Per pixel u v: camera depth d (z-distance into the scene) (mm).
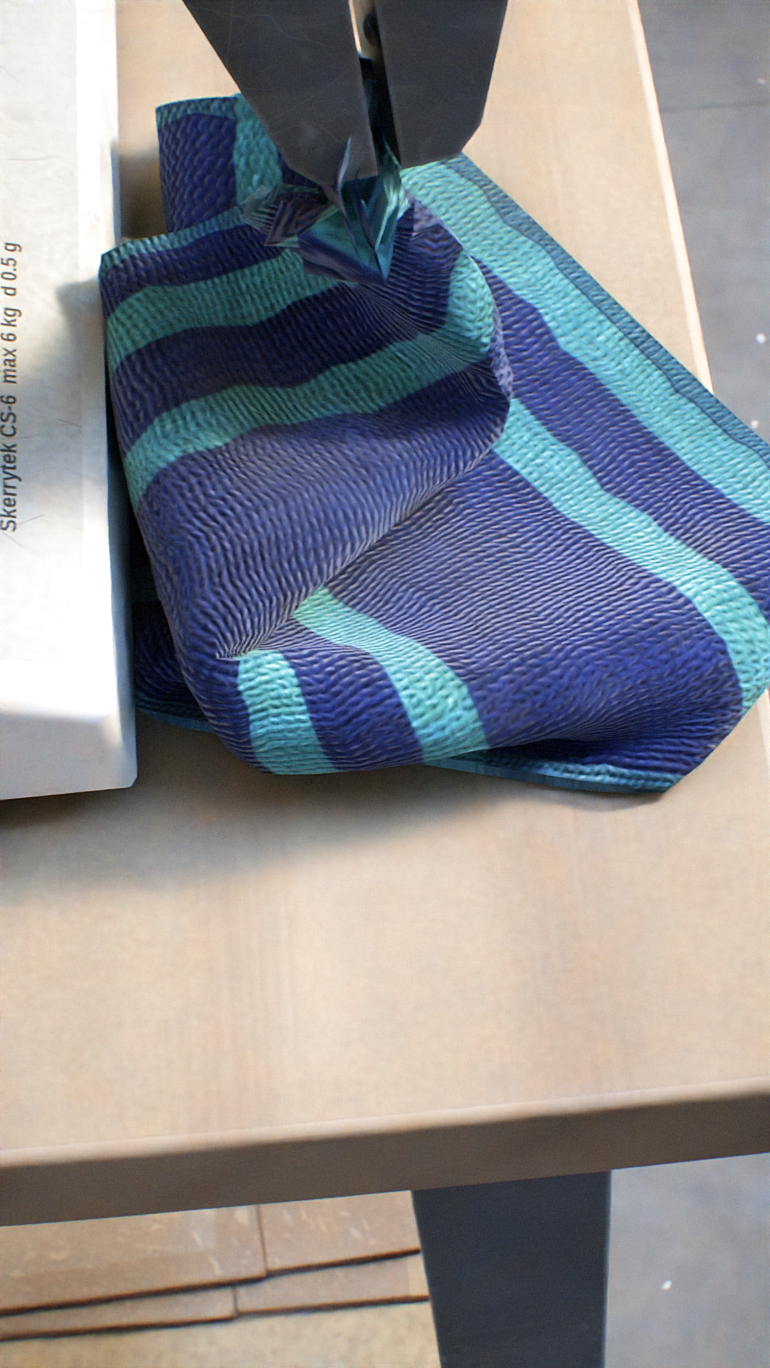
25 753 485
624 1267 1374
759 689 503
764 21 1835
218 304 521
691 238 1735
